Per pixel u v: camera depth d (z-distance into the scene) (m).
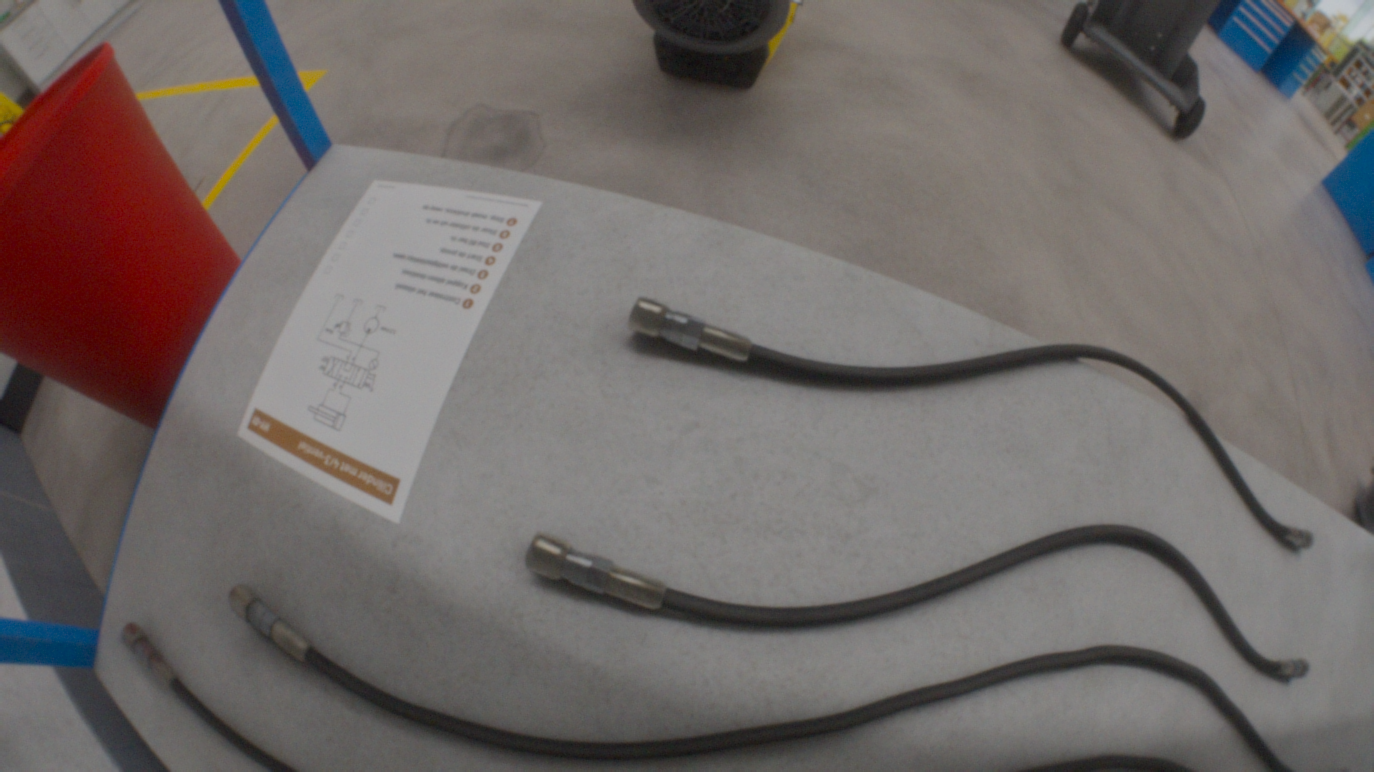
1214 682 0.272
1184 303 0.737
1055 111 0.941
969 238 0.731
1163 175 0.920
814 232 0.711
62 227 0.218
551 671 0.309
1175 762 0.247
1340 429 0.651
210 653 0.270
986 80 0.949
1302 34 1.791
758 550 0.349
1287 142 1.562
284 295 0.413
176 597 0.283
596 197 0.463
